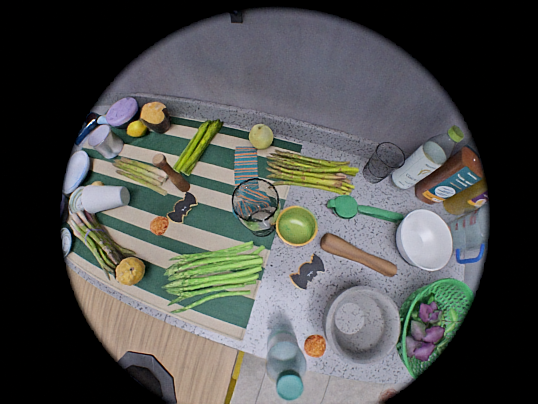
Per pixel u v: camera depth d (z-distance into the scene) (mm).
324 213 493
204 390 427
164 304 418
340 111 447
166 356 450
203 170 524
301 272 441
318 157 544
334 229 481
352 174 508
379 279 445
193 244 462
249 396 1004
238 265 418
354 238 474
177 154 540
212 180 515
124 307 483
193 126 572
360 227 483
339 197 470
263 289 435
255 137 495
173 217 474
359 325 388
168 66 435
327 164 498
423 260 434
